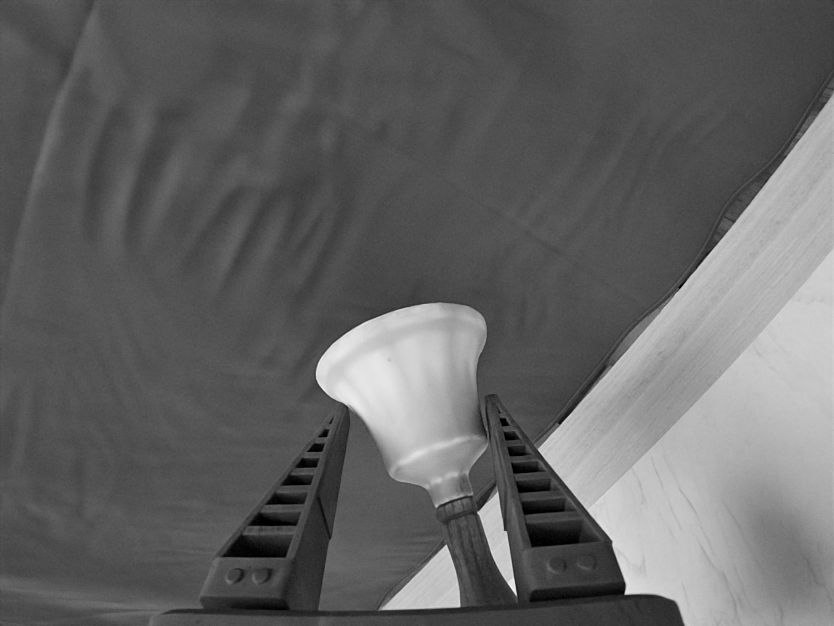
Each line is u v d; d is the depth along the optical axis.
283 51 0.182
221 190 0.205
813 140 0.259
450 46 0.196
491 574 0.164
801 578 0.192
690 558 0.238
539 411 0.342
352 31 0.184
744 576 0.213
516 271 0.274
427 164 0.224
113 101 0.175
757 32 0.227
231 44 0.177
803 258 0.245
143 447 0.274
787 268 0.251
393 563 0.404
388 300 0.259
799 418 0.220
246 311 0.240
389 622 0.100
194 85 0.182
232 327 0.243
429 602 0.390
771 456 0.225
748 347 0.255
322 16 0.178
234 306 0.236
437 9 0.188
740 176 0.282
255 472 0.308
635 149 0.251
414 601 0.406
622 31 0.214
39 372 0.231
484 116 0.216
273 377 0.269
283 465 0.312
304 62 0.186
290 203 0.217
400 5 0.183
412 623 0.099
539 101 0.220
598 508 0.297
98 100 0.173
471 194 0.238
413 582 0.417
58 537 0.295
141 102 0.179
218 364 0.256
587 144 0.238
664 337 0.305
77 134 0.176
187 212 0.206
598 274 0.288
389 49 0.191
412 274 0.254
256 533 0.134
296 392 0.280
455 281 0.264
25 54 0.157
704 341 0.280
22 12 0.151
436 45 0.195
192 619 0.103
